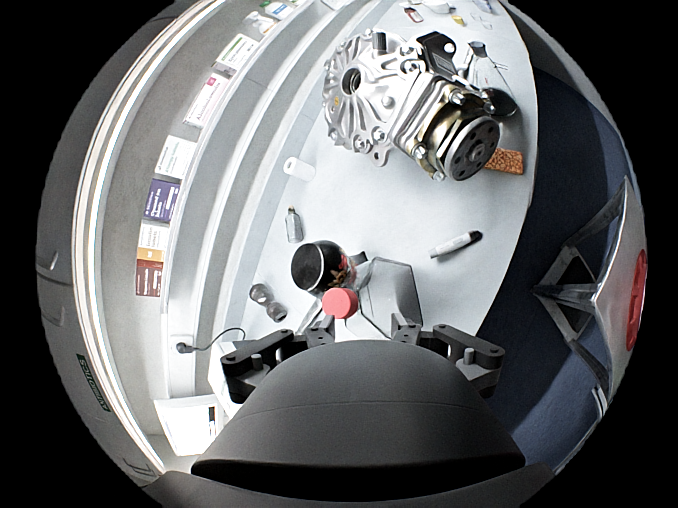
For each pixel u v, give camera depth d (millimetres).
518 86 274
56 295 68
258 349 110
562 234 792
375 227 481
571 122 615
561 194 787
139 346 484
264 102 474
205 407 580
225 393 518
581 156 627
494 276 331
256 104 462
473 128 217
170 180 436
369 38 249
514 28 175
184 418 512
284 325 618
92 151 98
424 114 244
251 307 725
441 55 230
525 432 681
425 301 402
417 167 434
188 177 383
